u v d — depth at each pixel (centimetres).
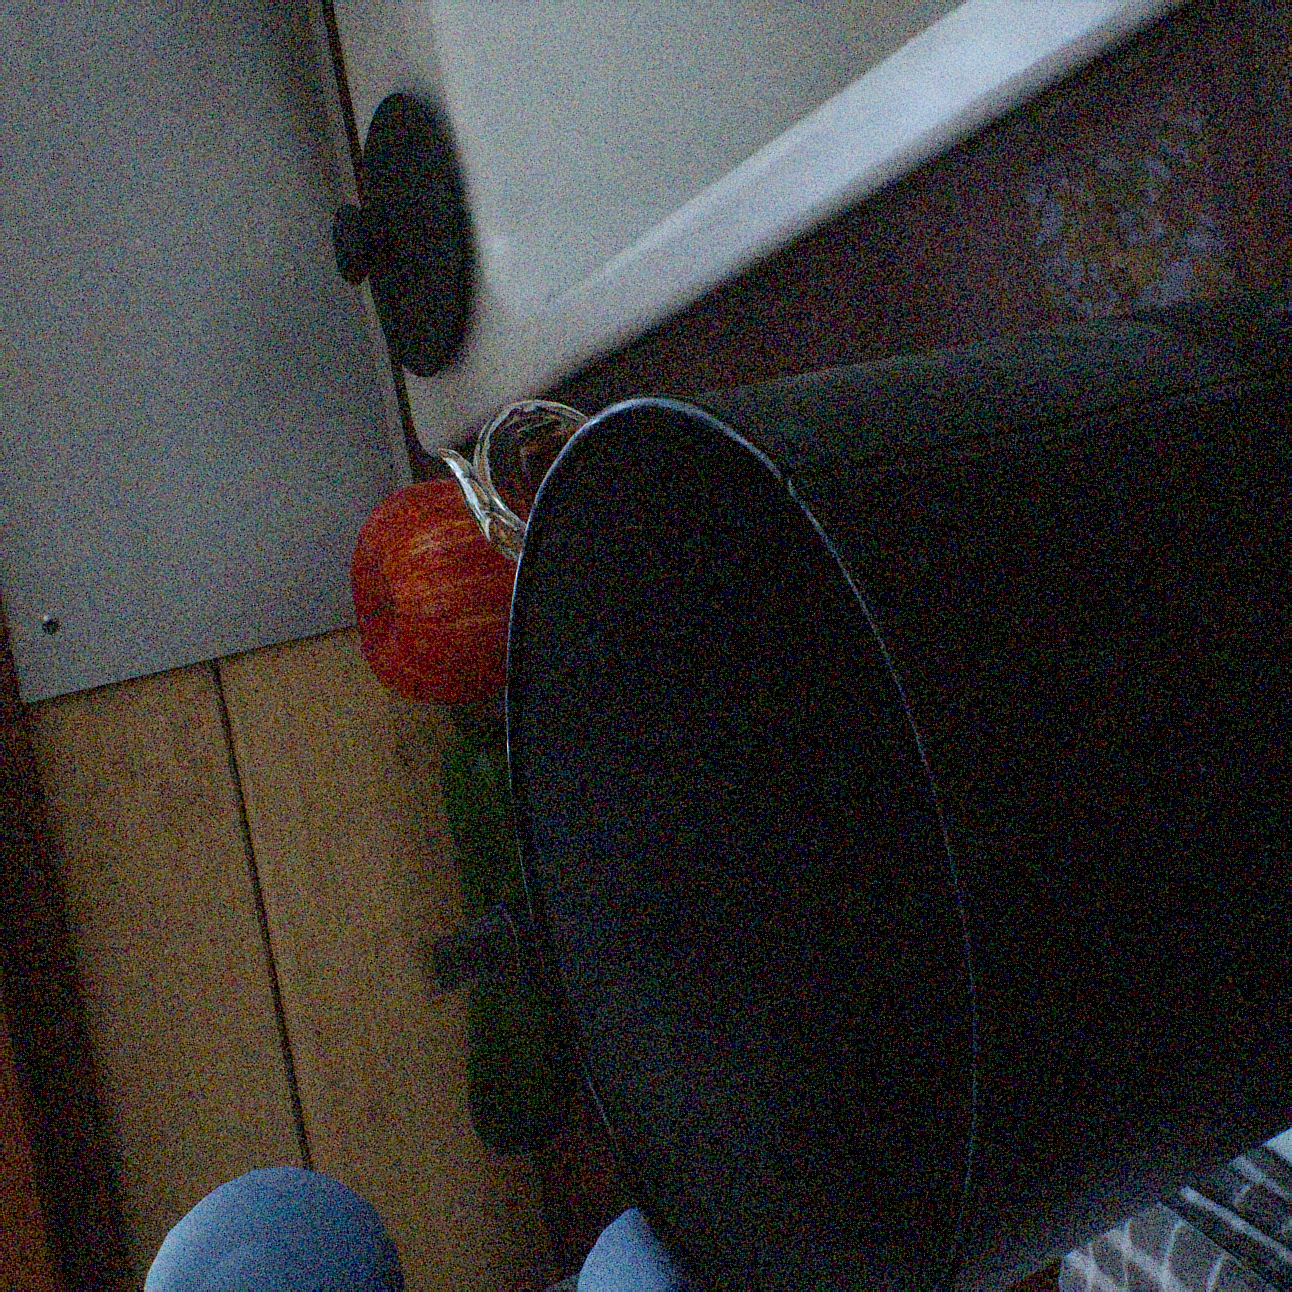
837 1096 25.1
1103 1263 36.3
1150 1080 18.1
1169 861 17.7
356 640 76.0
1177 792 17.8
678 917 25.8
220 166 74.7
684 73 69.5
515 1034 66.6
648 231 55.3
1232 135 36.1
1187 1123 18.9
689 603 25.4
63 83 71.7
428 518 63.7
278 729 73.8
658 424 21.5
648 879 25.7
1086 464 19.1
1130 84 38.2
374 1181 74.0
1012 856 16.6
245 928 72.3
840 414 19.0
